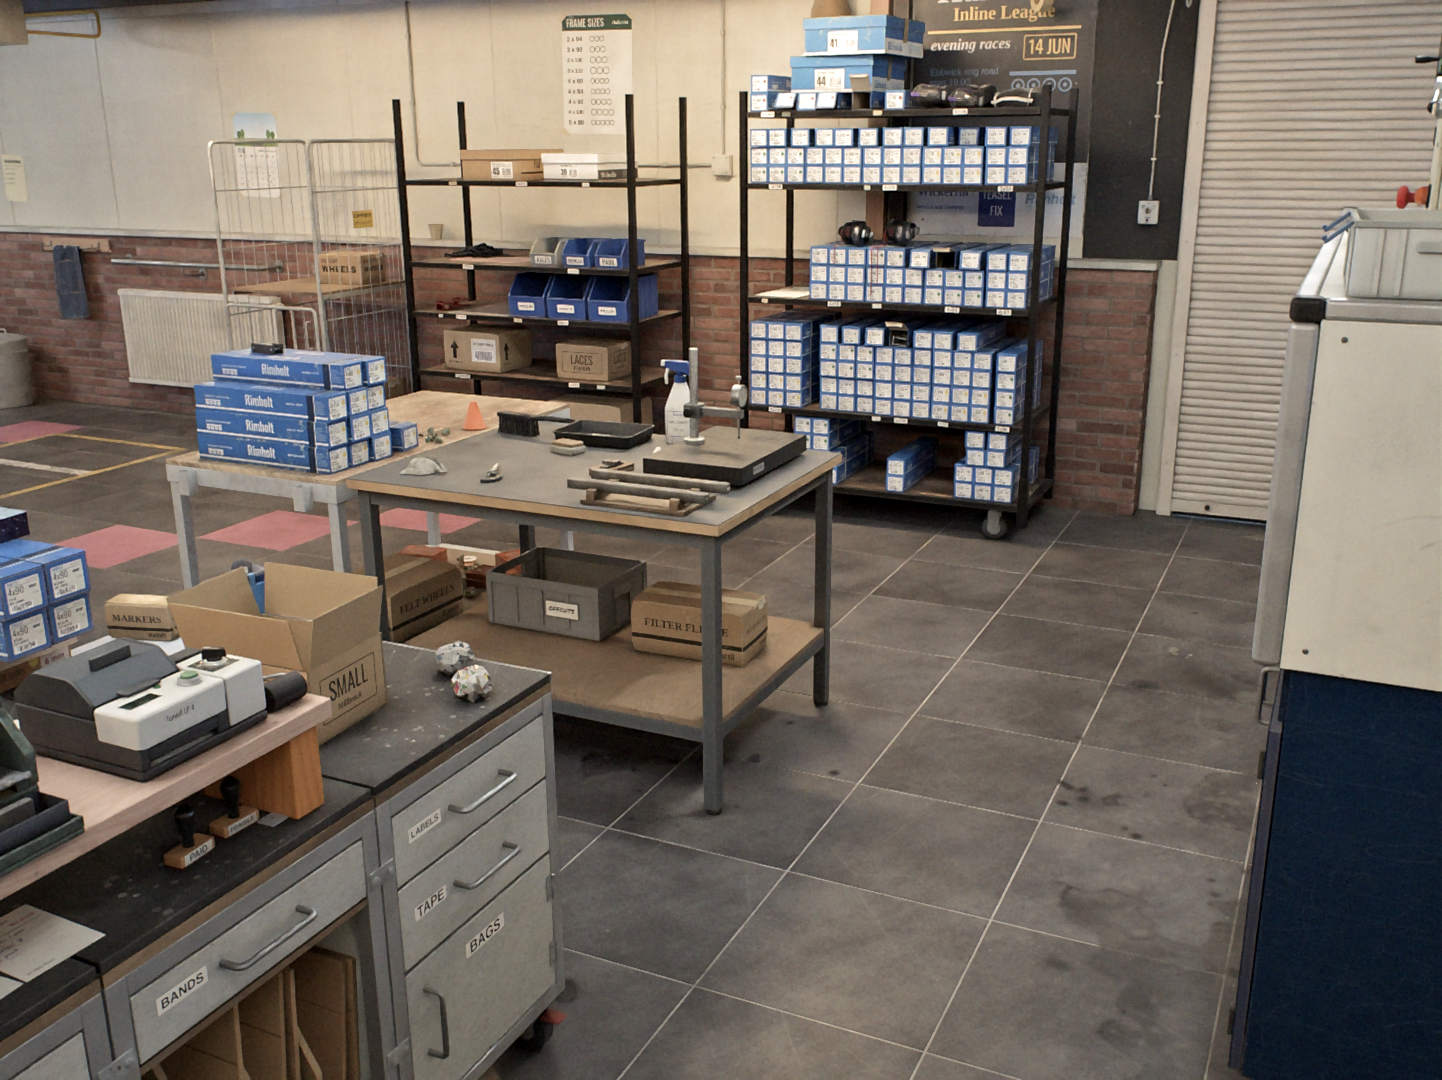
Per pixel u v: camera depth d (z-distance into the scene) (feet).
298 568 7.437
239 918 5.722
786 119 20.454
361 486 12.061
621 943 9.601
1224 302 19.280
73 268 28.337
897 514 20.486
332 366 12.388
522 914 7.845
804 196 21.729
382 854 6.570
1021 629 15.671
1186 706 13.528
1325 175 18.280
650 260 22.054
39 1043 4.865
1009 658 14.802
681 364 13.169
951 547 18.819
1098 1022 8.712
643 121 22.611
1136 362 19.681
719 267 22.177
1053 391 19.776
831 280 19.036
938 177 18.017
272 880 5.881
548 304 21.226
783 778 12.061
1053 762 12.336
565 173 20.563
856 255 18.797
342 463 12.497
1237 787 11.842
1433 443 6.545
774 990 9.061
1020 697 13.769
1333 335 6.611
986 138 17.585
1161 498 20.301
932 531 19.589
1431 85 17.480
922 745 12.697
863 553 18.576
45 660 7.834
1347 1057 7.601
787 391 19.809
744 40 21.480
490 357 22.172
